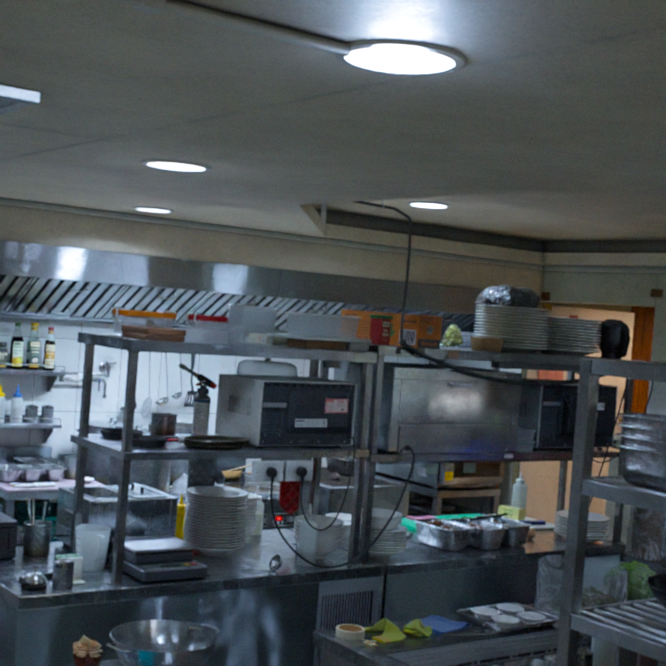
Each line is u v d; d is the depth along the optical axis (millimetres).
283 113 2303
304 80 1959
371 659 3267
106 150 3098
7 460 5934
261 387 4211
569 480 7318
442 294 6487
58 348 6094
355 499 4473
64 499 4408
